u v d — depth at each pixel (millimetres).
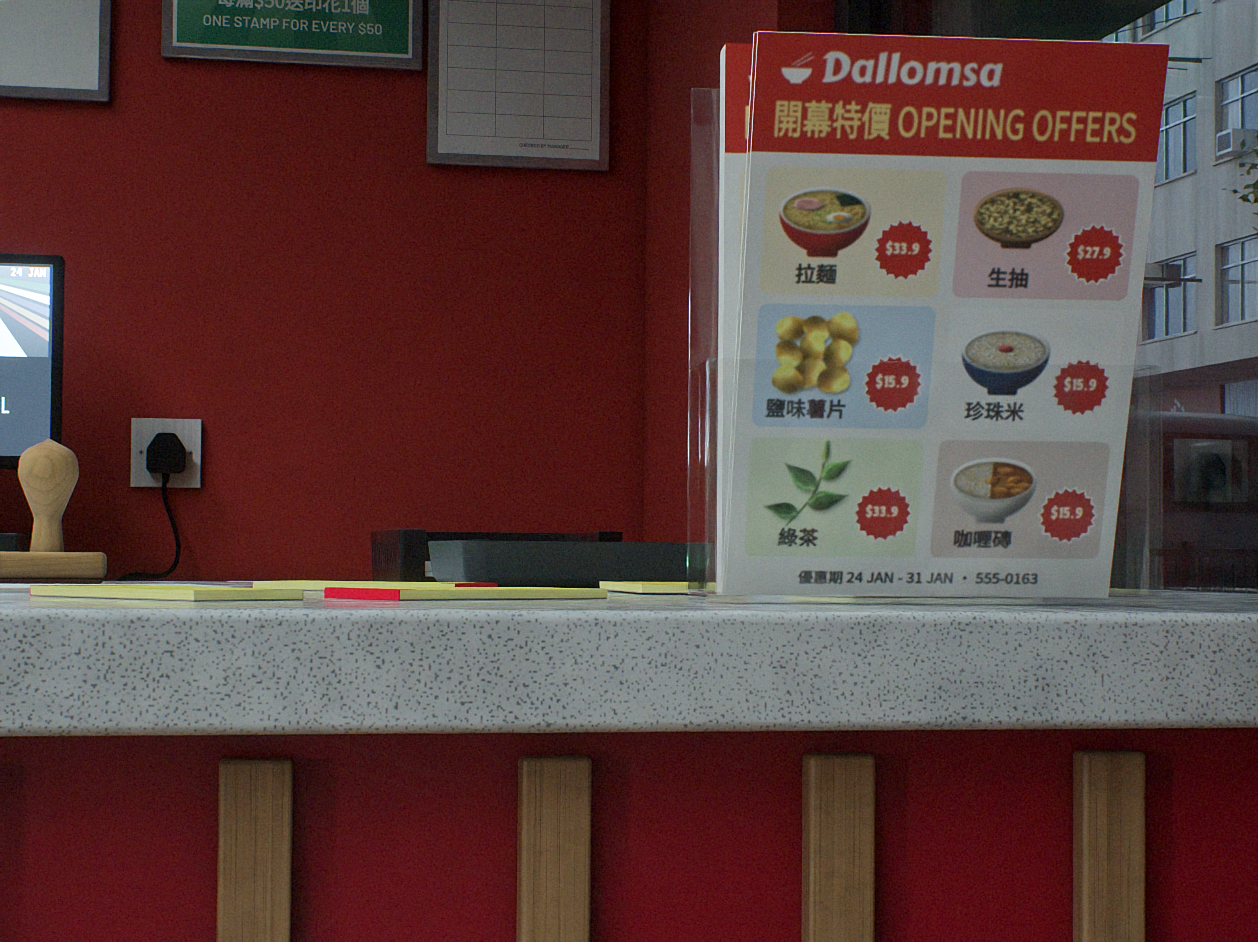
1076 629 789
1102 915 817
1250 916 841
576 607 795
